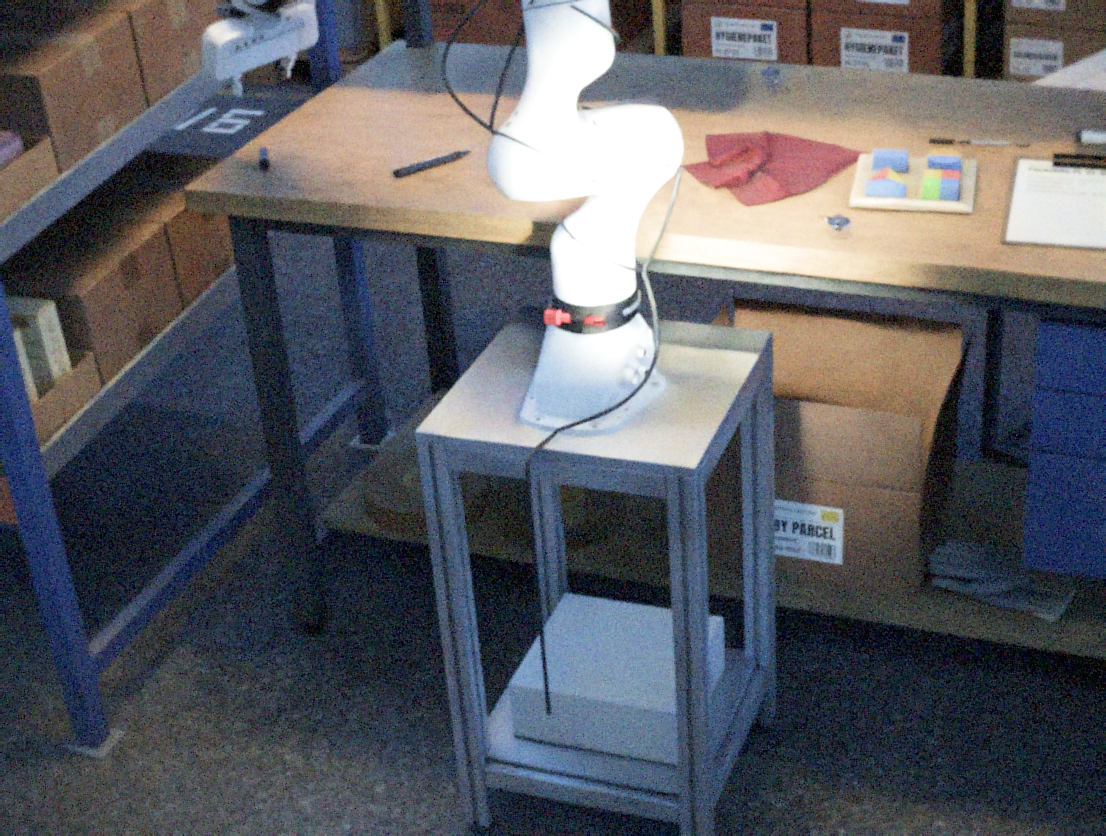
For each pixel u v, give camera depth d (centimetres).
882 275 240.8
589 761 265.8
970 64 508.0
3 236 266.0
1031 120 280.5
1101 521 251.4
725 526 296.4
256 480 342.1
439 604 254.6
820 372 310.1
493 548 310.8
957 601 286.6
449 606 255.1
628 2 559.0
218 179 282.3
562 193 231.2
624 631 276.6
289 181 279.0
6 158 272.6
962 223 247.2
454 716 264.4
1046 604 280.7
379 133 294.8
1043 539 256.6
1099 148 262.8
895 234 245.4
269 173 282.7
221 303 325.8
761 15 523.5
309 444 355.4
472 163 279.7
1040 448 249.8
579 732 266.9
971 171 259.0
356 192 272.7
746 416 262.8
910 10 504.6
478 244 269.8
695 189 264.1
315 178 279.2
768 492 268.4
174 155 332.8
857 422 275.5
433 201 267.2
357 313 367.1
